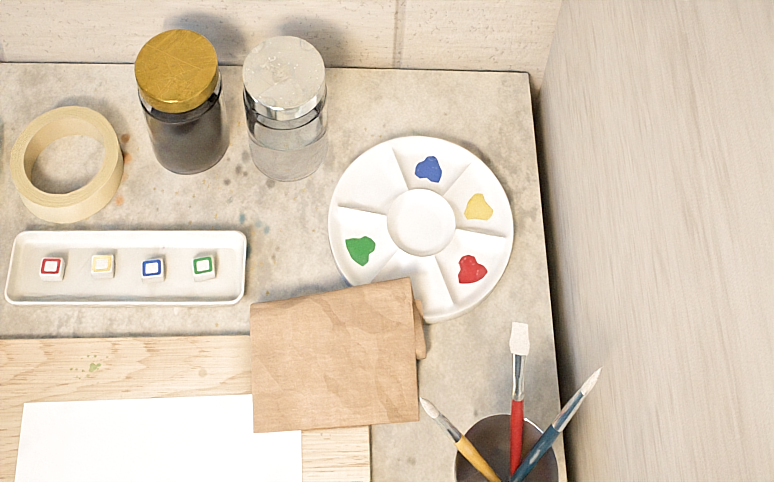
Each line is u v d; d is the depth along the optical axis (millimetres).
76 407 754
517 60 941
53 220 840
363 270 829
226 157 884
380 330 779
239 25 898
